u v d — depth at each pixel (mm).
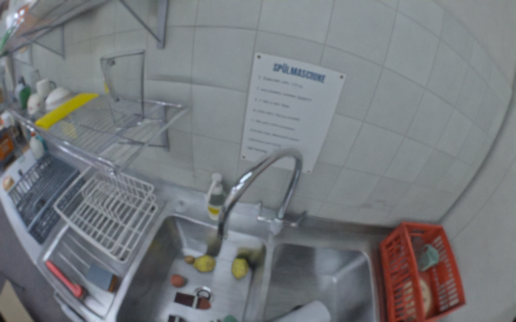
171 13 344
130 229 528
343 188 558
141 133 565
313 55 368
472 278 253
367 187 541
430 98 347
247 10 331
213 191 558
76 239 403
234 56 396
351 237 650
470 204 424
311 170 536
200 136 533
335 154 496
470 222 394
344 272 670
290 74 400
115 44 394
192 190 663
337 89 398
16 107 334
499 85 212
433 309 313
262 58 389
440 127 378
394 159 469
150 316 448
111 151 652
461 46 232
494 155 321
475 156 381
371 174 512
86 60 426
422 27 257
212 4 328
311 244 614
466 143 372
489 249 232
